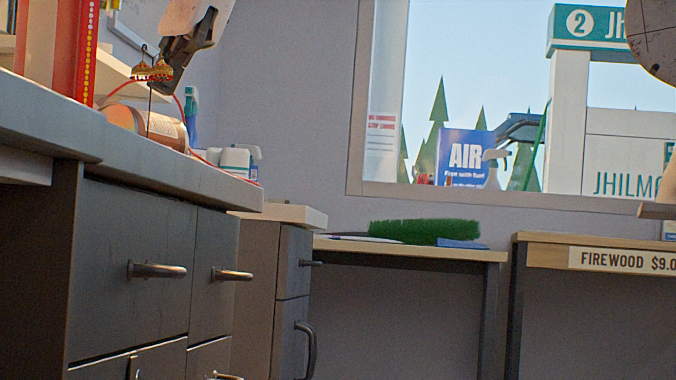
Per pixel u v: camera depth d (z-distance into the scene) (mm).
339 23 5377
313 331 3882
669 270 4851
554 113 10214
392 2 10438
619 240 4858
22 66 2138
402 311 5328
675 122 10172
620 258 4860
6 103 978
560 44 10198
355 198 5351
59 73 2059
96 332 1502
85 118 1191
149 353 1788
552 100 10221
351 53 5371
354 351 5331
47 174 1224
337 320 5338
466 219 5328
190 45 2215
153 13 4064
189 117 4118
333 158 5360
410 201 5341
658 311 5283
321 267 5348
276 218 3525
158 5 4124
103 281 1517
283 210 3525
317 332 5340
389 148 10401
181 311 1990
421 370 5316
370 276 5338
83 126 1186
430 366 5315
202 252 2130
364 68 5392
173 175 1668
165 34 2268
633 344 5283
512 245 5281
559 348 5295
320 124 5367
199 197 1941
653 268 4853
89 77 2038
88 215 1434
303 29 5383
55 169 1239
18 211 1239
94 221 1460
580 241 4864
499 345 5306
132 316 1673
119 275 1591
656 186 10161
